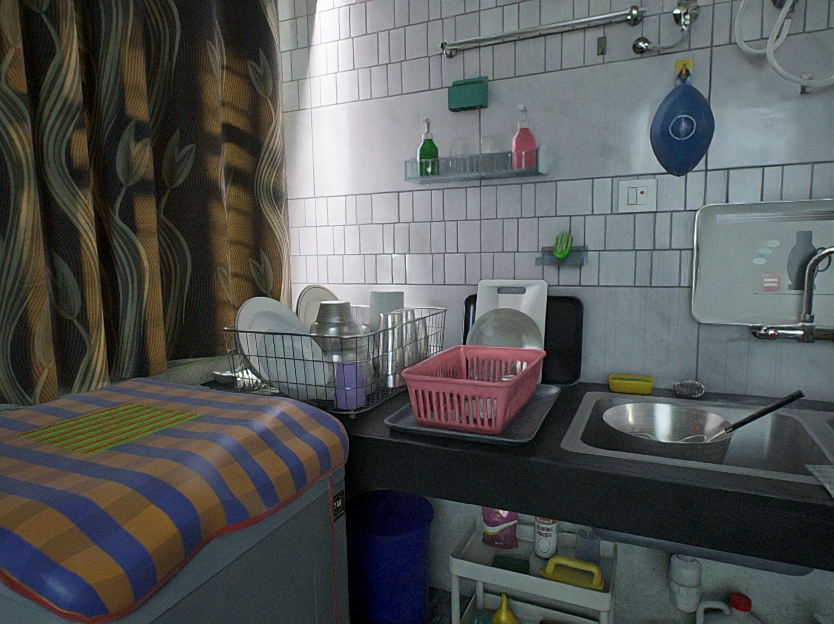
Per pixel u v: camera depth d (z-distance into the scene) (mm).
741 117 1333
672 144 1343
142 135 1255
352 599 1521
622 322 1507
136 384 1194
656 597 1559
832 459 981
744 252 1357
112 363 1305
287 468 857
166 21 1397
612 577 1365
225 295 1525
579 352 1523
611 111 1454
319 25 1791
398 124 1715
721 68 1338
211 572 717
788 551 848
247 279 1718
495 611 1693
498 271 1637
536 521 1527
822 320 1294
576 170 1509
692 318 1432
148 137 1271
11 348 1053
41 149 1082
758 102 1315
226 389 1575
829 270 1287
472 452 1054
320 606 959
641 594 1576
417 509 1564
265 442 875
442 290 1721
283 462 861
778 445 1258
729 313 1379
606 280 1512
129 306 1257
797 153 1295
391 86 1710
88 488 672
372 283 1826
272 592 837
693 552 1025
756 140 1326
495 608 1701
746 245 1355
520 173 1574
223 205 1510
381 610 1476
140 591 601
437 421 1188
